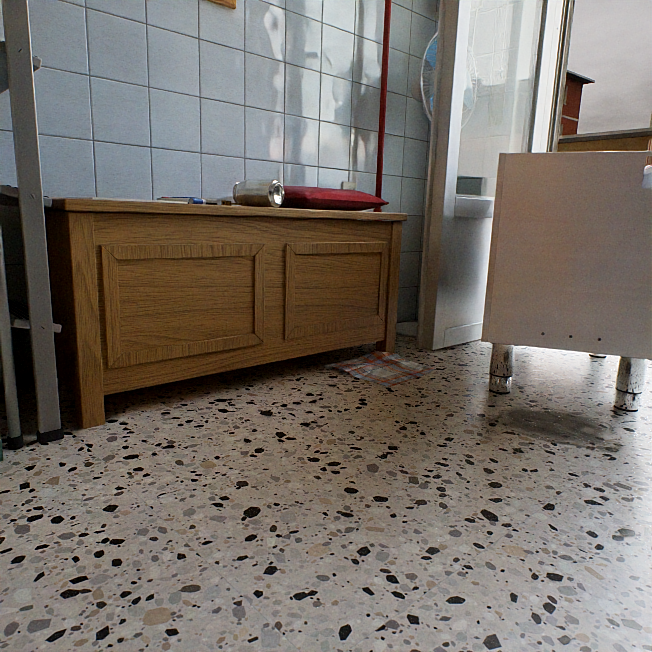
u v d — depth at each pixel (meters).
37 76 1.201
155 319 1.121
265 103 1.616
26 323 0.943
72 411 1.144
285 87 1.655
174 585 0.619
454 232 1.730
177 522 0.745
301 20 1.651
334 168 1.852
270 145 1.654
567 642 0.552
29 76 0.867
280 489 0.844
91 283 1.011
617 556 0.699
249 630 0.555
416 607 0.595
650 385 1.462
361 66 1.852
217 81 1.498
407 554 0.689
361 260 1.515
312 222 1.366
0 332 0.909
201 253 1.160
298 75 1.679
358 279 1.520
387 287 1.613
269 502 0.804
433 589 0.625
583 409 1.254
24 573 0.631
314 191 1.355
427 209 1.671
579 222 1.183
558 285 1.222
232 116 1.548
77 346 1.015
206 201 1.301
